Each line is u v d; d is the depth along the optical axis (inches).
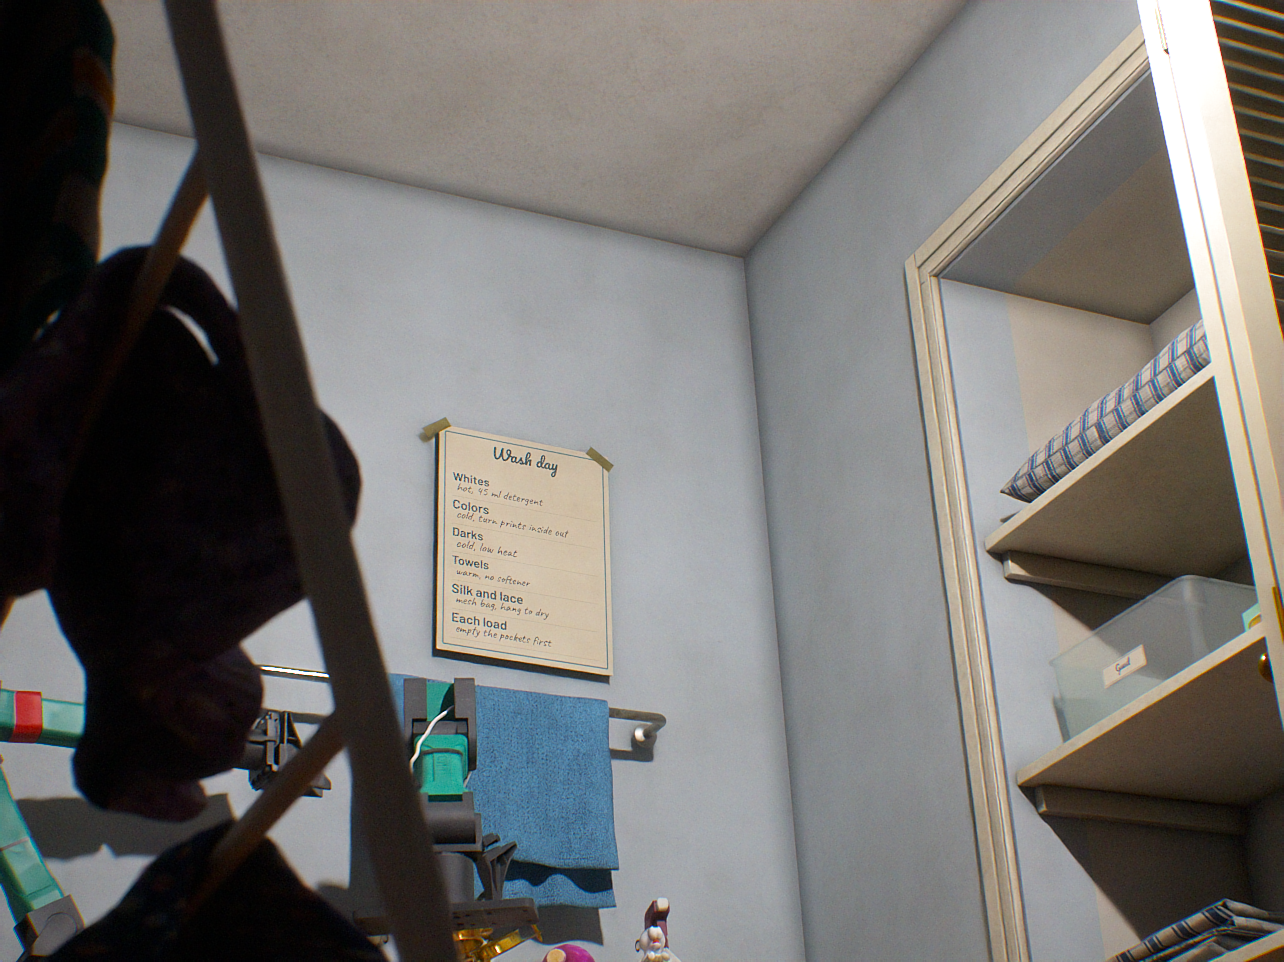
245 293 22.31
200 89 23.12
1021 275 134.24
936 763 126.13
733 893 136.28
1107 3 121.71
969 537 126.07
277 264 22.53
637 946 110.05
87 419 28.17
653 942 108.82
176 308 27.00
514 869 127.16
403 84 139.84
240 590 26.01
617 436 147.93
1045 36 127.08
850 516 139.73
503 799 126.92
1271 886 121.96
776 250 155.23
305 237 143.95
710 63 139.80
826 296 147.24
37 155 29.70
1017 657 123.37
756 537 149.31
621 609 141.95
